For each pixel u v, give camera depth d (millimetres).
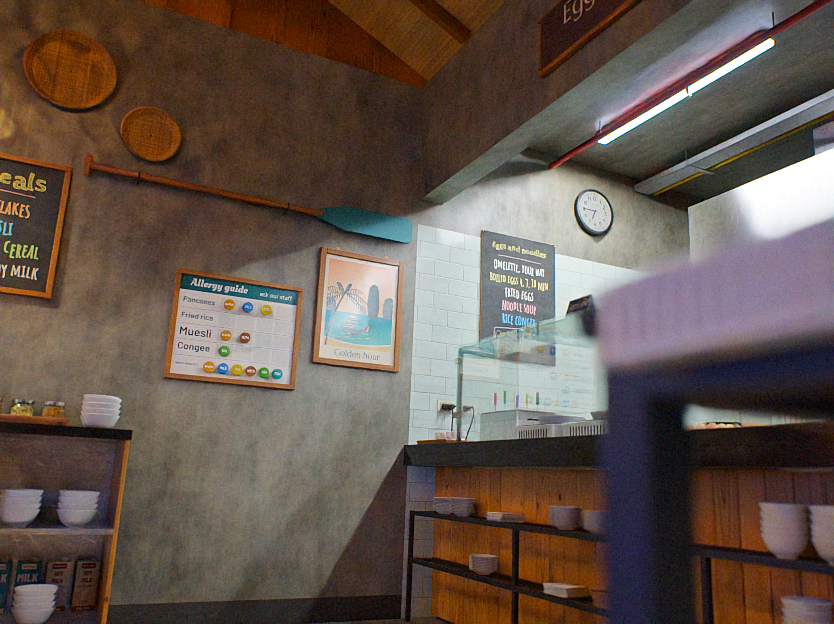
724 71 3648
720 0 2402
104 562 2889
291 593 3482
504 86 3498
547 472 3030
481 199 4451
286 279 3773
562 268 4644
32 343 3176
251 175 3793
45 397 3160
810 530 1879
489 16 3799
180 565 3281
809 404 483
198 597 3290
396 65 4350
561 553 2875
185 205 3603
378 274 4012
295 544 3535
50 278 3240
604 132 4243
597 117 4281
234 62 3870
